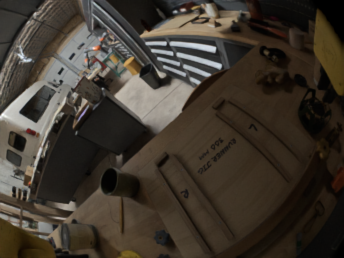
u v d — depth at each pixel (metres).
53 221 1.763
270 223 0.120
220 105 0.299
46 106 3.280
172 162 0.323
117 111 1.341
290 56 0.177
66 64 6.174
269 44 0.244
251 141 0.213
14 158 2.605
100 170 2.179
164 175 0.322
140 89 2.475
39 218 1.537
